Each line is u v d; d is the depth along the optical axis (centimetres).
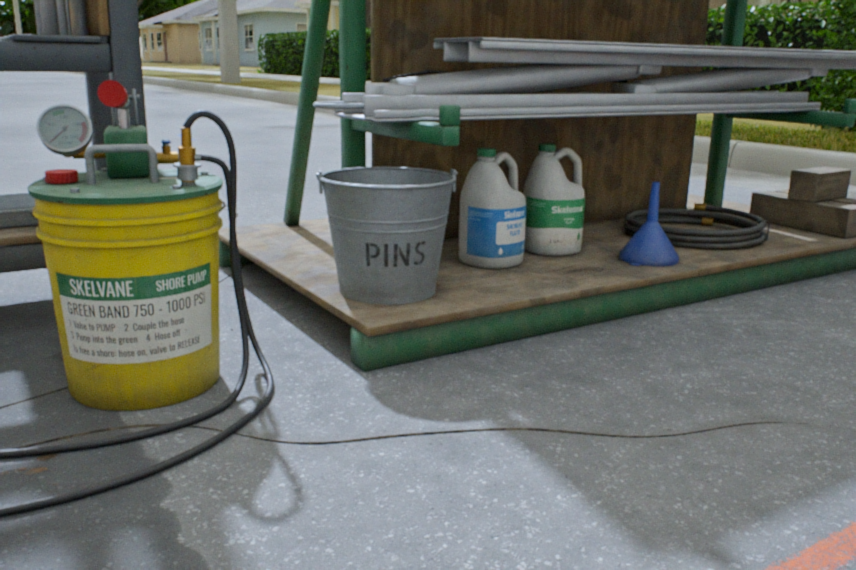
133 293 125.9
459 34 205.6
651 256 194.3
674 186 263.5
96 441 119.5
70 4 188.8
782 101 232.2
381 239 154.3
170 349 131.7
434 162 211.2
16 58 154.4
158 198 122.6
